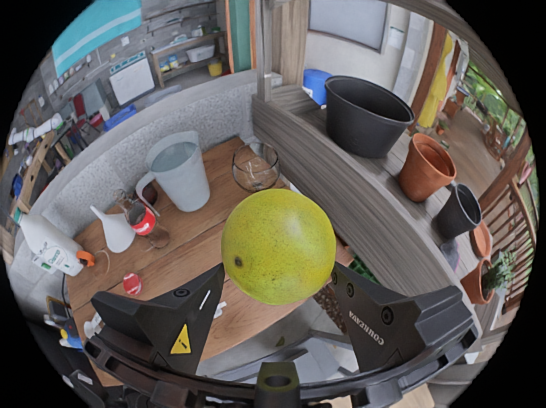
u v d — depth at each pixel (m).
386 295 0.068
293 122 0.398
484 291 0.184
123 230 0.364
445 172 0.356
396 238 0.300
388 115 0.522
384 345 0.052
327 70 1.801
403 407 0.123
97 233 0.385
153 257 0.363
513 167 0.458
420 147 0.405
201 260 0.366
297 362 0.682
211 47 2.857
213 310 0.098
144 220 0.293
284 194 0.102
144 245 0.377
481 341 0.094
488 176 1.802
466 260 0.318
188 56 3.065
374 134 0.418
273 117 0.450
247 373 0.717
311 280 0.089
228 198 0.444
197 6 2.083
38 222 0.176
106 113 2.376
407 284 0.310
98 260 0.344
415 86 1.104
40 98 0.866
